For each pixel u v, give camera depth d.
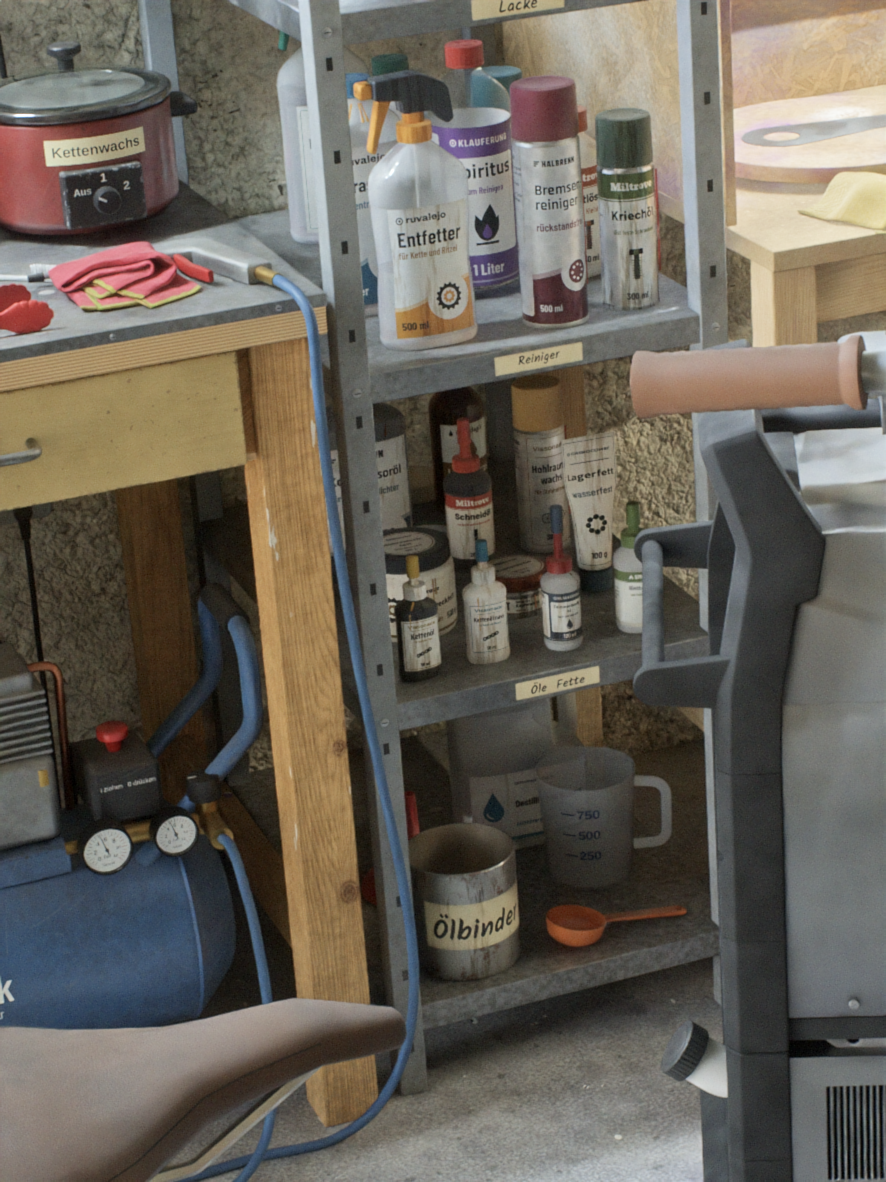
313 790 2.886
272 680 2.867
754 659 2.335
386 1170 2.947
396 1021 1.333
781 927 2.416
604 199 2.880
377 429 3.123
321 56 2.659
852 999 2.446
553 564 2.973
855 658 2.337
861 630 2.333
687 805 3.636
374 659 2.884
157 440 2.697
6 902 2.902
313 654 2.836
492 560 3.120
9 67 3.197
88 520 3.404
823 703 2.346
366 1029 1.323
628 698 3.747
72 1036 1.330
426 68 3.365
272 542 2.781
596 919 3.152
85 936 2.913
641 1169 2.918
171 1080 1.284
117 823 2.902
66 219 2.863
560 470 3.225
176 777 3.458
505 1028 3.182
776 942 2.421
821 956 2.433
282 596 2.804
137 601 3.384
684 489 3.670
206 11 3.252
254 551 2.835
